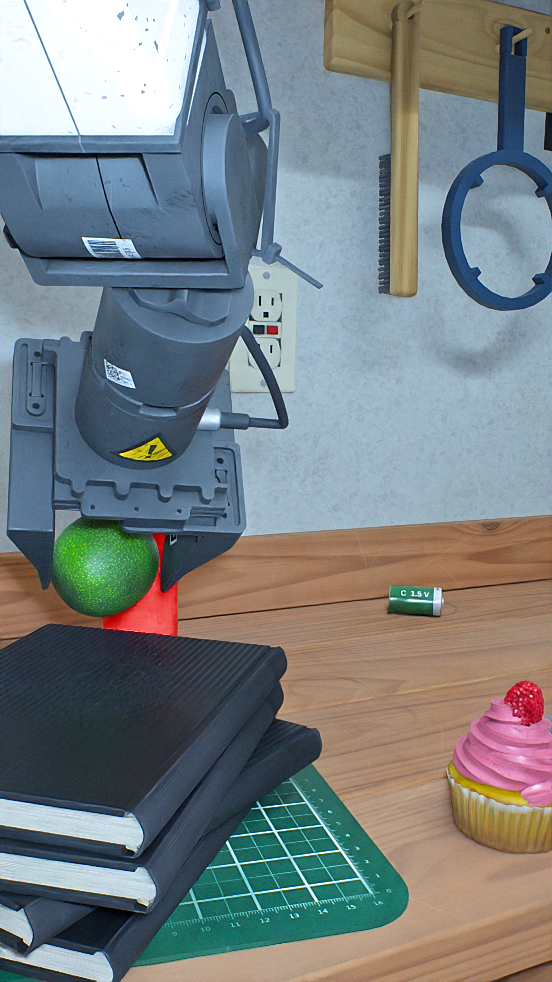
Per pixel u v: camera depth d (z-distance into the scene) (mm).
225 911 402
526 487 1048
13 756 379
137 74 255
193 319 358
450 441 992
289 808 496
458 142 949
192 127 284
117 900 339
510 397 1021
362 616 883
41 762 374
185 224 301
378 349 936
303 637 812
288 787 520
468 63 922
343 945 386
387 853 459
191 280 340
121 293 356
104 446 430
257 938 384
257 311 866
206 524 461
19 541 447
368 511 955
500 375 1011
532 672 736
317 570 911
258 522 899
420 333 957
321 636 816
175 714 428
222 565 863
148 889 339
